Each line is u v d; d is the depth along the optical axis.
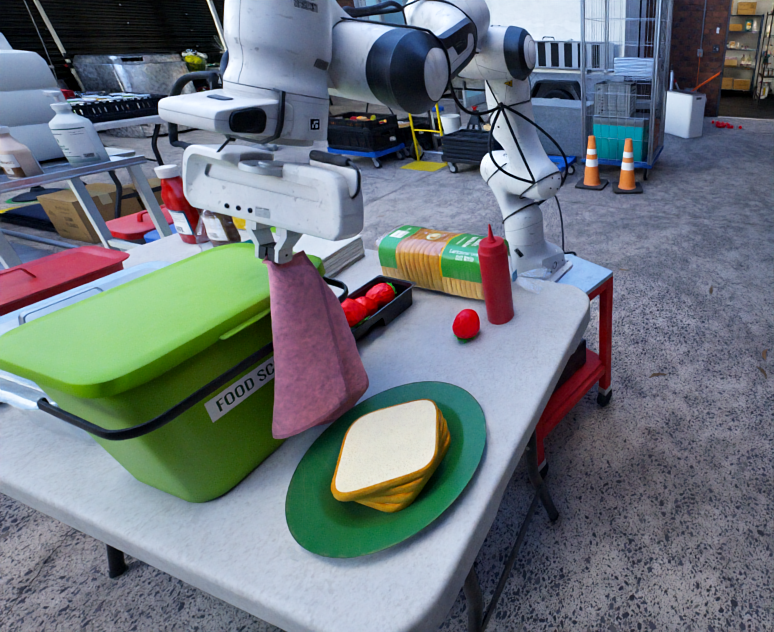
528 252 1.116
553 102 4.256
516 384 0.639
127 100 2.490
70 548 1.043
